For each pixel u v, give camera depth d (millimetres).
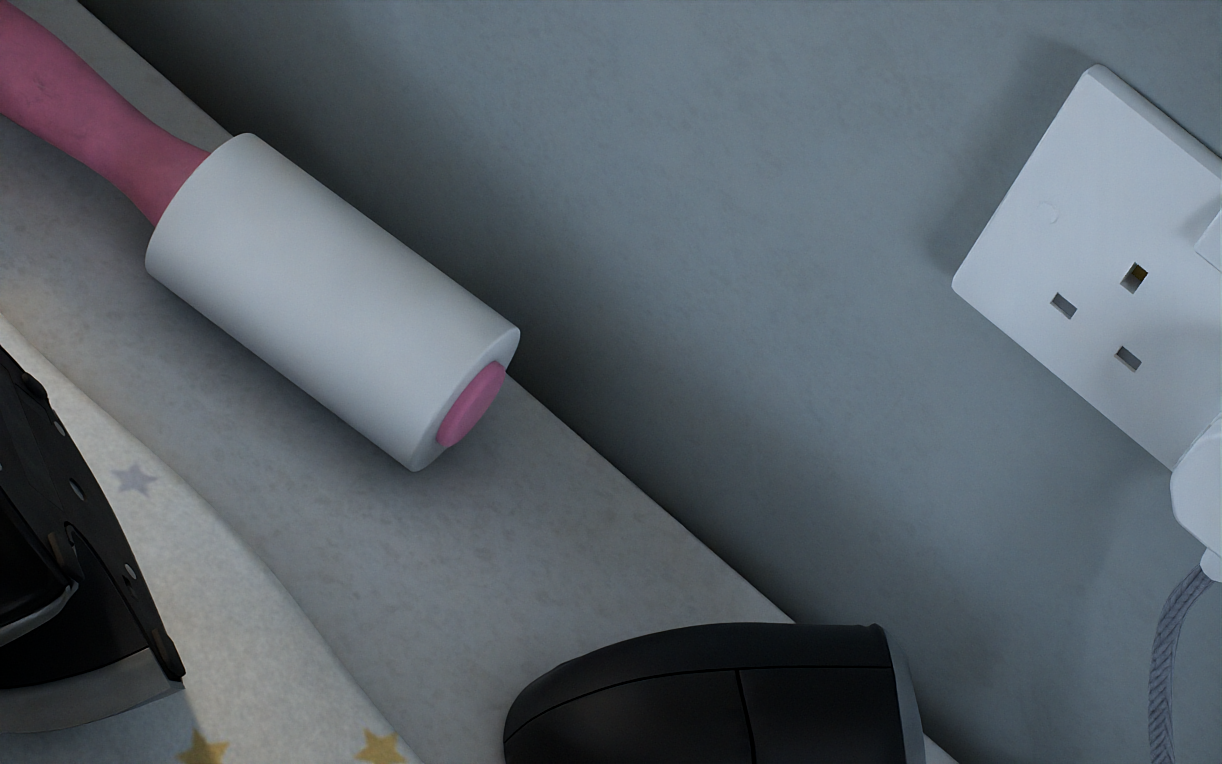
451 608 813
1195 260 724
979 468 812
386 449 824
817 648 774
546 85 844
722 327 847
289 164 837
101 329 836
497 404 870
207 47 927
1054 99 738
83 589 729
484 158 874
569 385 898
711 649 774
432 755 778
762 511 872
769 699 763
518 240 882
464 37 855
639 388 880
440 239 902
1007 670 841
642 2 807
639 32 813
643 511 862
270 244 816
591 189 853
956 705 861
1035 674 835
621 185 845
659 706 763
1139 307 741
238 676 769
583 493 859
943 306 793
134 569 754
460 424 823
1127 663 812
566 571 837
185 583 782
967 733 863
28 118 845
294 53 903
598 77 831
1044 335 764
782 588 883
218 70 929
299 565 805
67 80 846
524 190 870
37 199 860
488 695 798
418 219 904
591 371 889
